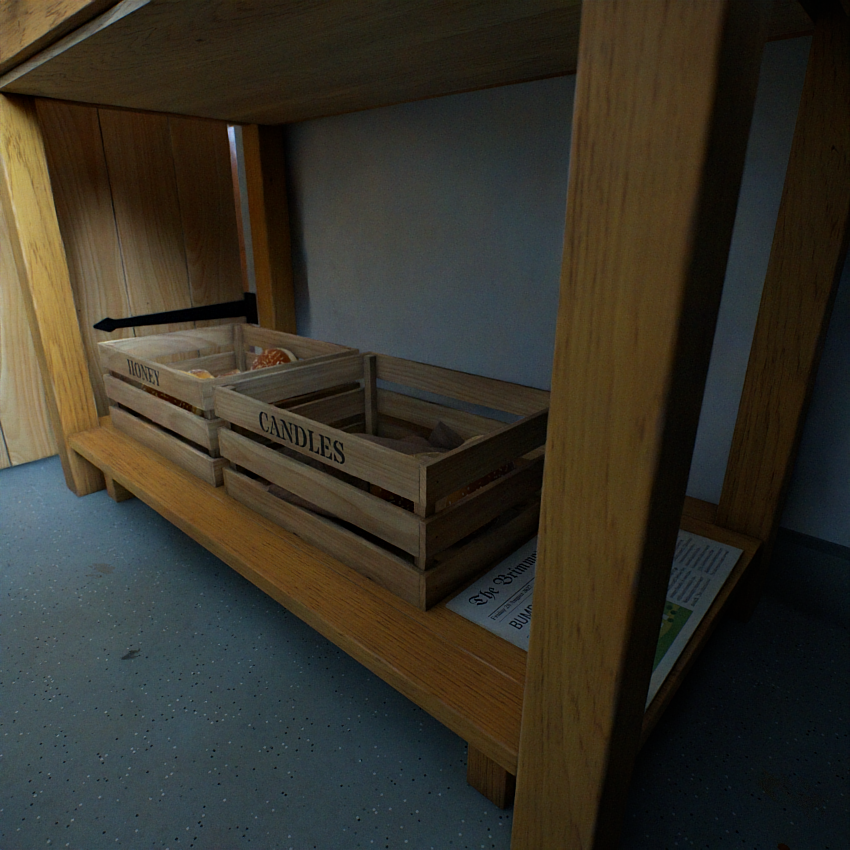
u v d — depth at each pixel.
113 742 0.531
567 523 0.304
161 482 0.787
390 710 0.569
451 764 0.513
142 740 0.534
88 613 0.706
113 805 0.473
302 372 0.793
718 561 0.602
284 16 0.501
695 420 0.293
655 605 0.322
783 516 0.701
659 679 0.447
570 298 0.270
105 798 0.479
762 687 0.597
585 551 0.301
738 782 0.495
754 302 0.663
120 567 0.800
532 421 0.595
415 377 0.827
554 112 0.766
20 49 0.645
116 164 1.103
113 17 0.511
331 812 0.470
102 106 0.905
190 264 1.259
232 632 0.676
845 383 0.623
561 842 0.372
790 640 0.664
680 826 0.459
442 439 0.756
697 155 0.218
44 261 0.876
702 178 0.221
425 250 0.979
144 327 1.217
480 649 0.484
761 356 0.605
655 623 0.332
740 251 0.660
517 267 0.866
